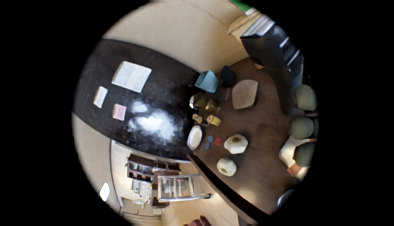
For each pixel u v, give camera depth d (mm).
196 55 330
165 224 1022
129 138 312
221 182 200
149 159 1813
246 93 173
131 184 1467
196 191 1085
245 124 169
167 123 407
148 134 362
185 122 453
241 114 189
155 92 364
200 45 258
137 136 334
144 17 95
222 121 246
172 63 385
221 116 258
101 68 173
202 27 162
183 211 979
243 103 175
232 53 242
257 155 114
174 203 1401
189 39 235
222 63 327
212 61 340
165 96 391
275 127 100
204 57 329
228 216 395
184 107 444
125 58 247
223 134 222
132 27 128
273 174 67
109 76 219
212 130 273
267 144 105
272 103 116
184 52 327
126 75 275
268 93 129
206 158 241
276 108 106
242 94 185
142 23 125
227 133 210
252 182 93
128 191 1346
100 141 812
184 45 277
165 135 405
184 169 1776
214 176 233
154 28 171
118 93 267
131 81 295
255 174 98
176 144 437
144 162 1567
